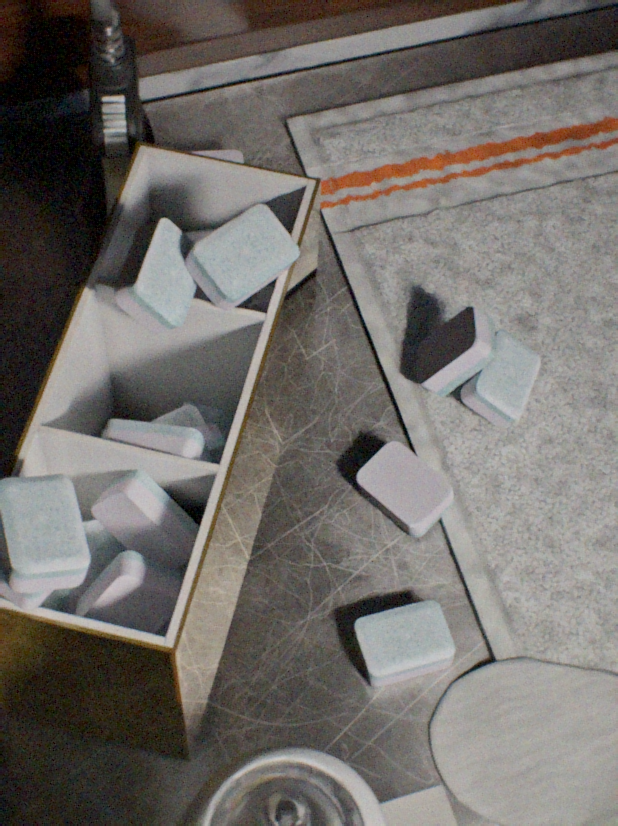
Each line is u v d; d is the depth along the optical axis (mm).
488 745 613
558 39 826
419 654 621
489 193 763
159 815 599
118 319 610
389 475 664
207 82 807
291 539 664
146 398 658
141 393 655
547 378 706
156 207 657
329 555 660
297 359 676
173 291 576
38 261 740
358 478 665
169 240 579
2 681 581
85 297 588
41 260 740
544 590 649
